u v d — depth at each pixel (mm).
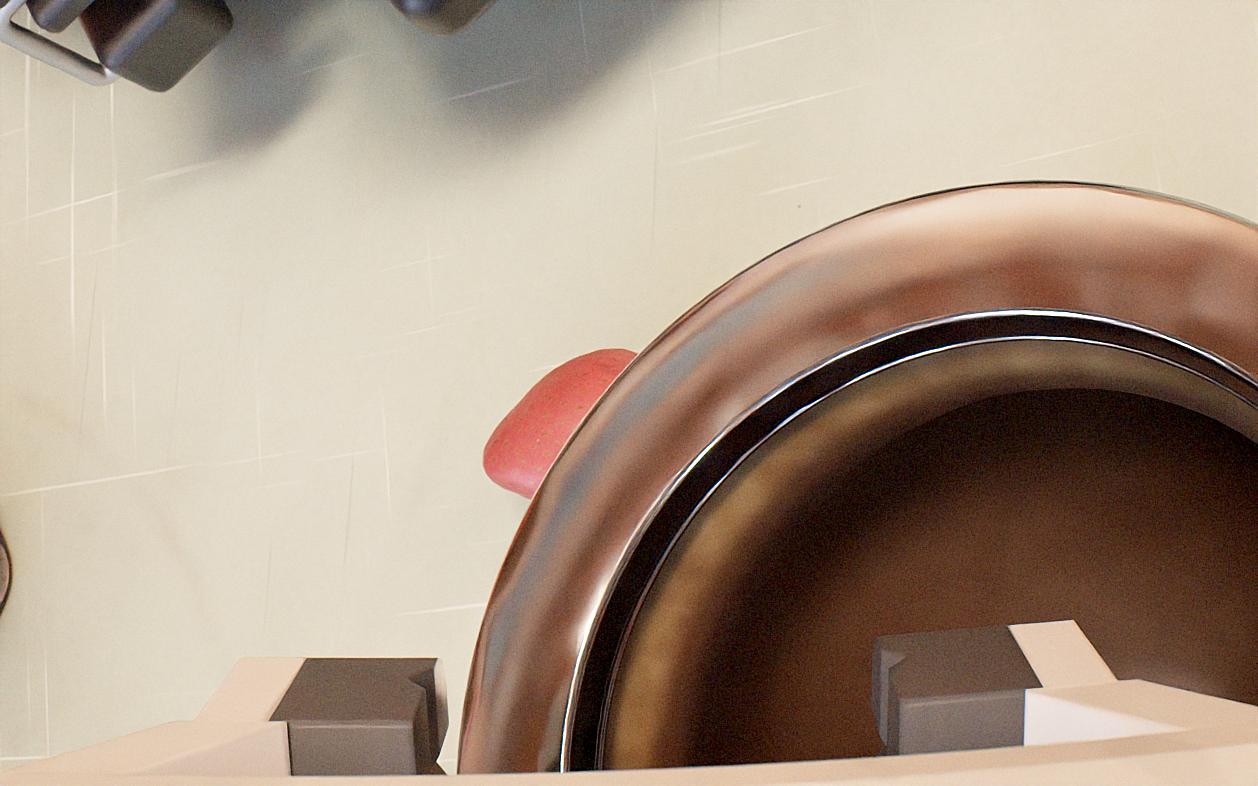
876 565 206
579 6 295
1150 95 239
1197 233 135
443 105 305
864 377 154
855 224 153
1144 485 199
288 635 294
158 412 321
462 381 289
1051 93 247
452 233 297
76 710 314
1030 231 143
